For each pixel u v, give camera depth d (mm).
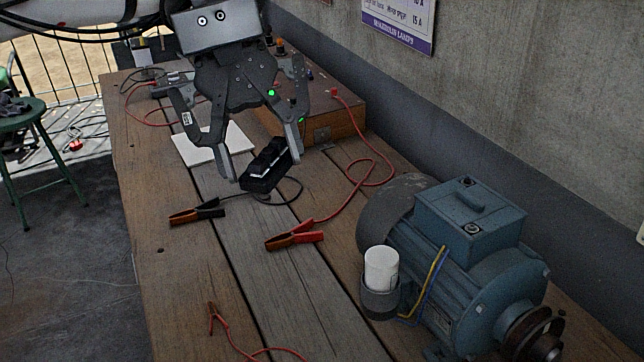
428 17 836
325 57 1311
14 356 1591
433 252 569
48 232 2120
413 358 604
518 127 723
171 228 833
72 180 2183
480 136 809
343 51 1199
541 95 666
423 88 923
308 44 1397
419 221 581
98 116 3067
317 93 1099
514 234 545
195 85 459
